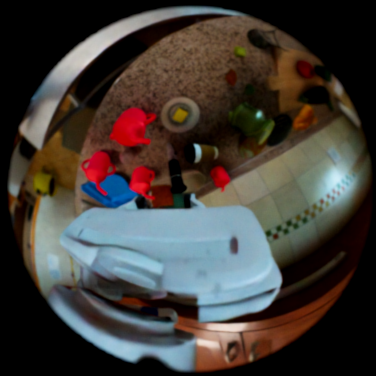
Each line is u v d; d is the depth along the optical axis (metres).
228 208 0.094
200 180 0.484
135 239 0.068
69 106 0.362
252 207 0.442
